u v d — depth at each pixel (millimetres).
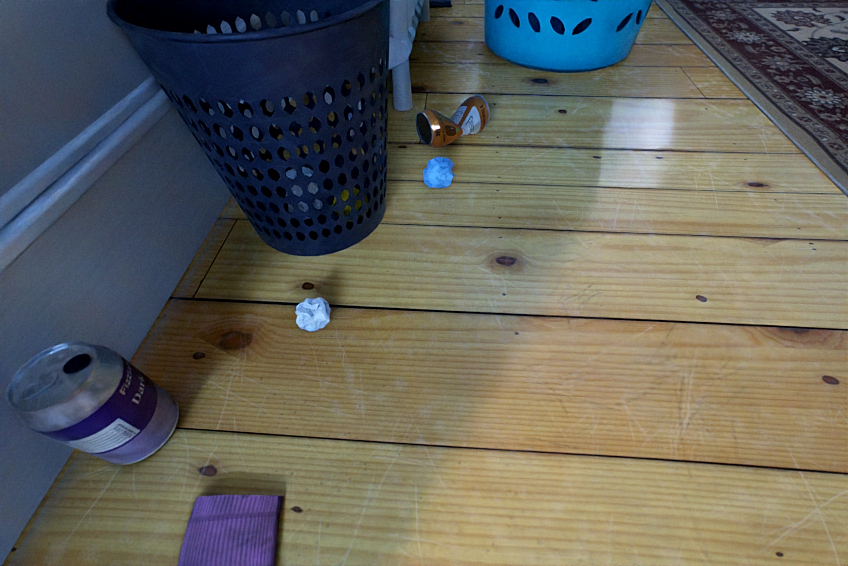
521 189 609
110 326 397
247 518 320
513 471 349
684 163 650
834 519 325
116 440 315
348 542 316
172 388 403
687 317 453
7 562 311
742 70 865
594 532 319
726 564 306
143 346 436
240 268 510
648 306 464
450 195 601
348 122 392
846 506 331
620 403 388
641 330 443
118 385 300
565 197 596
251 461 357
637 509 329
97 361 291
